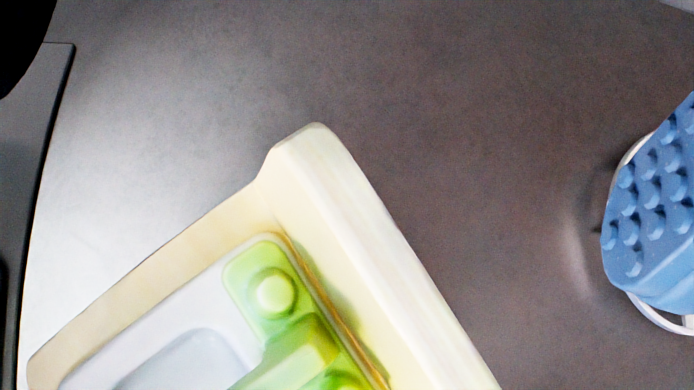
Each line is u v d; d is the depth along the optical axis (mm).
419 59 231
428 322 96
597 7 266
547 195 255
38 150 167
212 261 116
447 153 237
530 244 252
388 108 227
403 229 230
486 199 244
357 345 128
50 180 173
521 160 250
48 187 173
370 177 224
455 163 238
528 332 252
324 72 216
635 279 67
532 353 252
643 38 277
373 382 127
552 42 256
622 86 271
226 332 114
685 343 286
